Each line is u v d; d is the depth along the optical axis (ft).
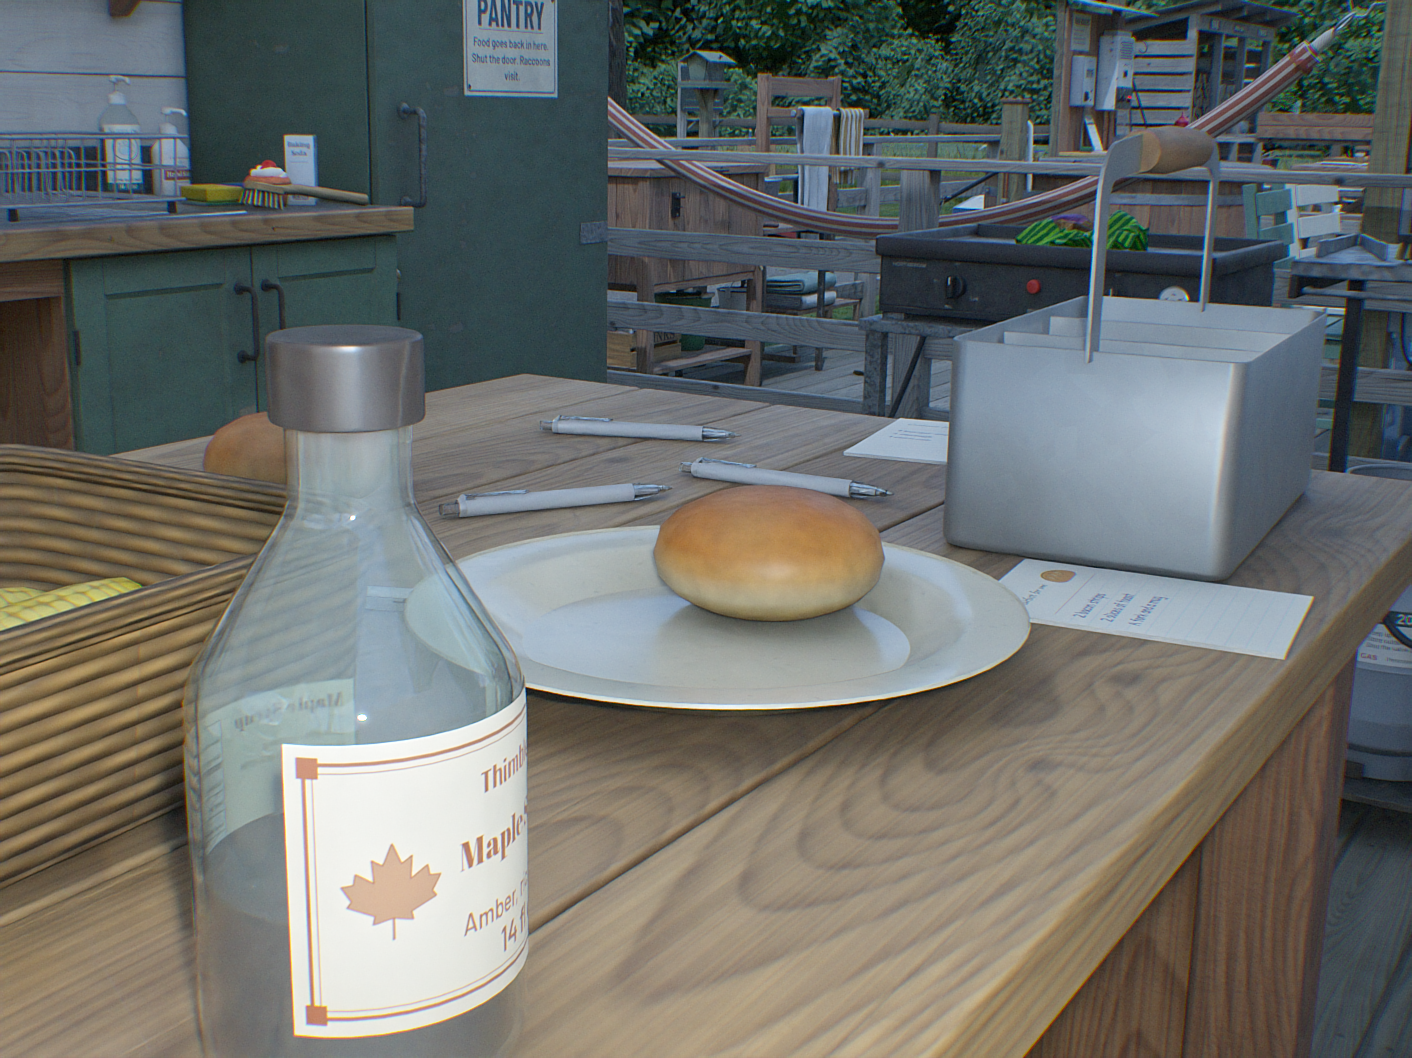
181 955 1.490
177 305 8.572
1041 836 1.766
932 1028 1.393
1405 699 8.315
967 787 1.891
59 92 10.138
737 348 21.629
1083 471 2.778
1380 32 139.576
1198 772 1.971
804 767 1.940
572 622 2.419
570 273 11.984
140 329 8.396
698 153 16.779
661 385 17.671
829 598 2.354
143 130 10.696
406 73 10.281
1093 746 2.020
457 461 3.553
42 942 1.508
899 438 3.850
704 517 2.414
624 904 1.600
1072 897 1.635
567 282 11.969
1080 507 2.793
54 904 1.583
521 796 1.290
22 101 9.935
